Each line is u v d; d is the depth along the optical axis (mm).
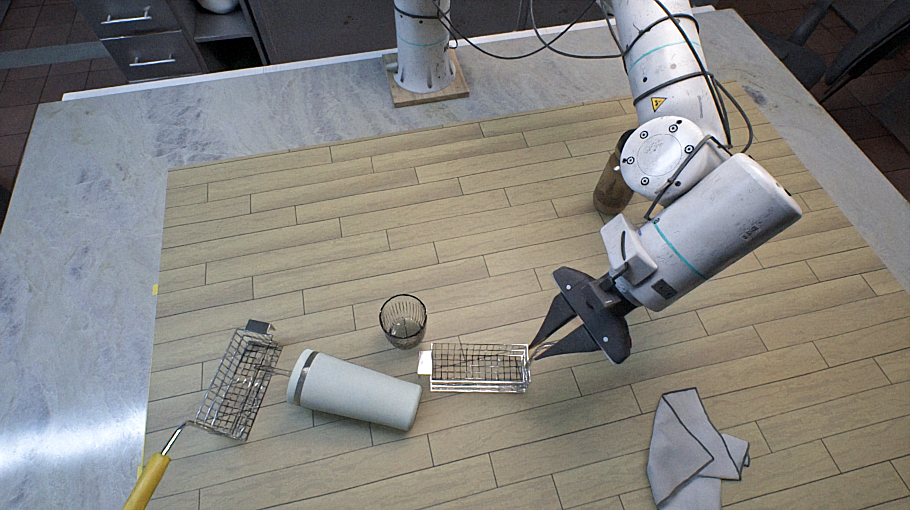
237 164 1058
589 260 941
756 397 807
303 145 1091
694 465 739
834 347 854
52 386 805
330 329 861
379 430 773
